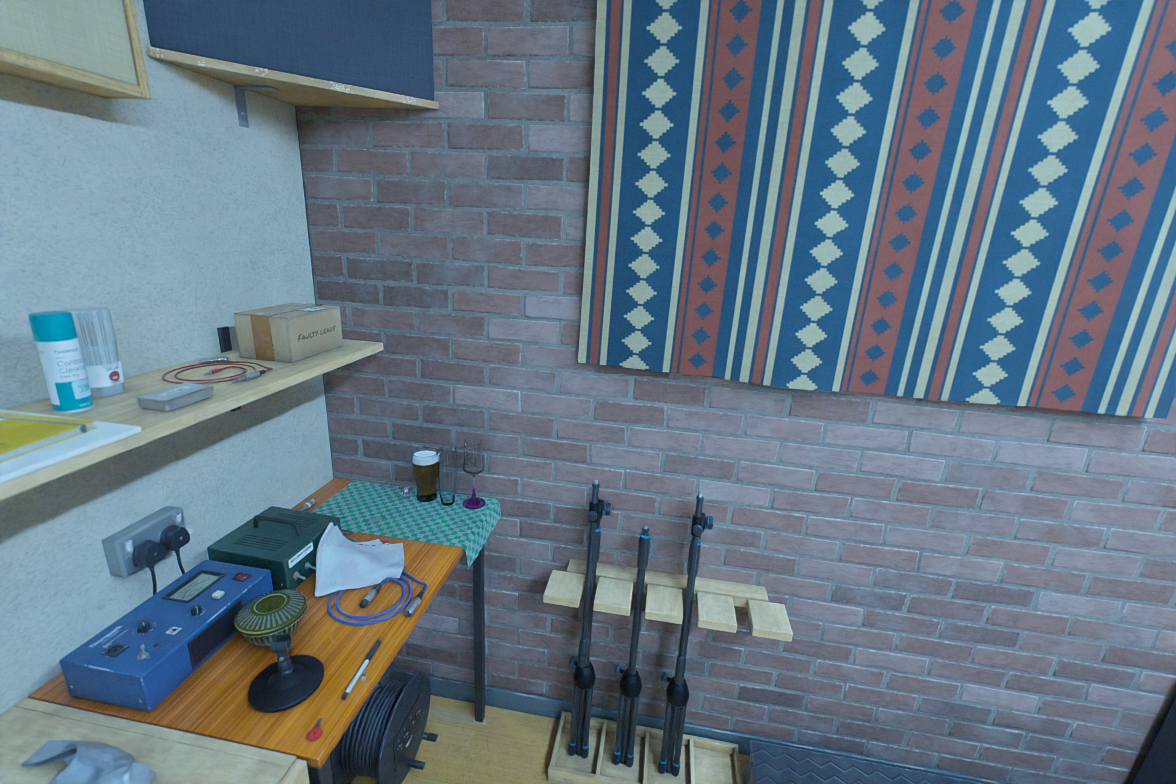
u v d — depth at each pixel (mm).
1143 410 1278
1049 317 1271
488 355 1573
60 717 894
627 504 1641
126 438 785
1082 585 1480
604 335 1473
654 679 1819
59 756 821
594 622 1795
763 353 1390
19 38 773
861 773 1638
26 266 885
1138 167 1151
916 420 1425
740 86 1235
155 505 1158
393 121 1425
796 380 1395
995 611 1543
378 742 1515
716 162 1292
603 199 1366
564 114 1349
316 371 1202
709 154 1290
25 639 936
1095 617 1503
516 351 1555
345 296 1596
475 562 1698
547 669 1885
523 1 1291
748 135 1259
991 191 1216
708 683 1789
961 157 1208
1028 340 1294
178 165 1134
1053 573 1483
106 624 1077
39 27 795
